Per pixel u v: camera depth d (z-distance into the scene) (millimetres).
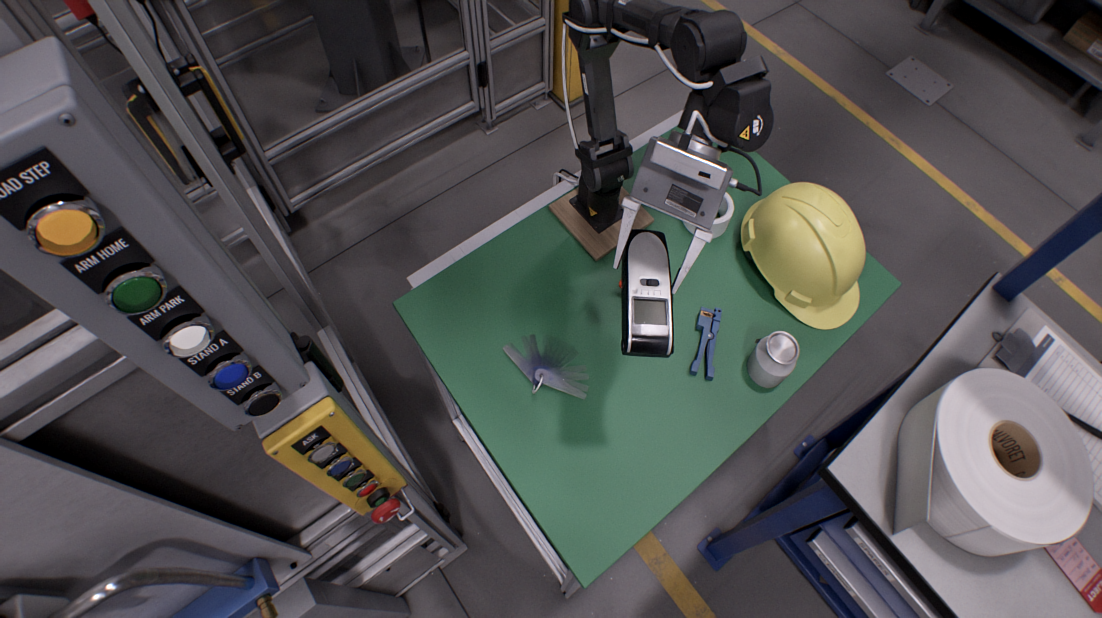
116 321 267
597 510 865
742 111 584
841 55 2700
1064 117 2548
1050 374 869
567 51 2189
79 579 466
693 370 965
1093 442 811
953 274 2059
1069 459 696
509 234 1117
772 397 960
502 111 2306
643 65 2600
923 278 2047
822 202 951
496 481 1452
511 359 987
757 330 1023
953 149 2398
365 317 1924
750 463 1700
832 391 1818
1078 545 736
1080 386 858
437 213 2146
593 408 947
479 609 1491
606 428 930
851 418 1425
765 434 1746
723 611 1494
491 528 1598
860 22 2854
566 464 900
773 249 993
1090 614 692
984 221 2195
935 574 722
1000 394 743
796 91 2546
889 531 751
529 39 2140
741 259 1099
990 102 2575
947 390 745
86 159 206
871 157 2351
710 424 935
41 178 198
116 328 270
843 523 904
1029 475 698
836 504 888
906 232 2153
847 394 1813
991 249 2124
